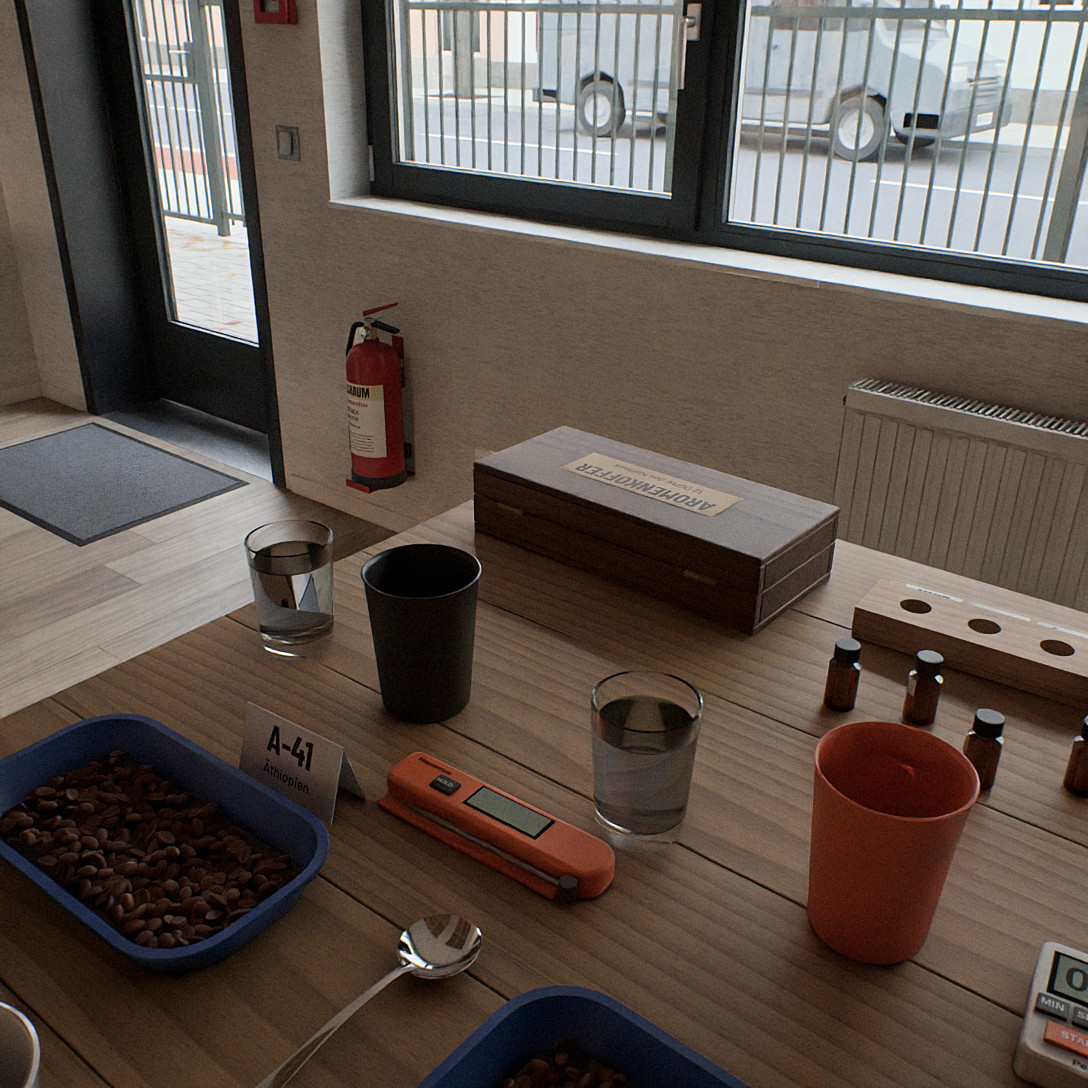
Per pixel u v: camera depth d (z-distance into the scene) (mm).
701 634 865
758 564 835
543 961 567
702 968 565
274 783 683
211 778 661
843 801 528
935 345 2066
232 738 736
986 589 939
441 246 2750
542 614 890
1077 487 1897
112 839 638
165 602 2836
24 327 4171
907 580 952
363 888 613
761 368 2310
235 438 3905
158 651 833
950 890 617
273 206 3089
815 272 2208
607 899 607
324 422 3279
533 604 905
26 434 3915
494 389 2805
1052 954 551
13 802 659
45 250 3929
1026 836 658
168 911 581
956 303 2003
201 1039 522
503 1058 496
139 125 3758
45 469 3611
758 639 859
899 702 784
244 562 3044
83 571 2984
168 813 649
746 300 2277
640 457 1018
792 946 579
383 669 742
